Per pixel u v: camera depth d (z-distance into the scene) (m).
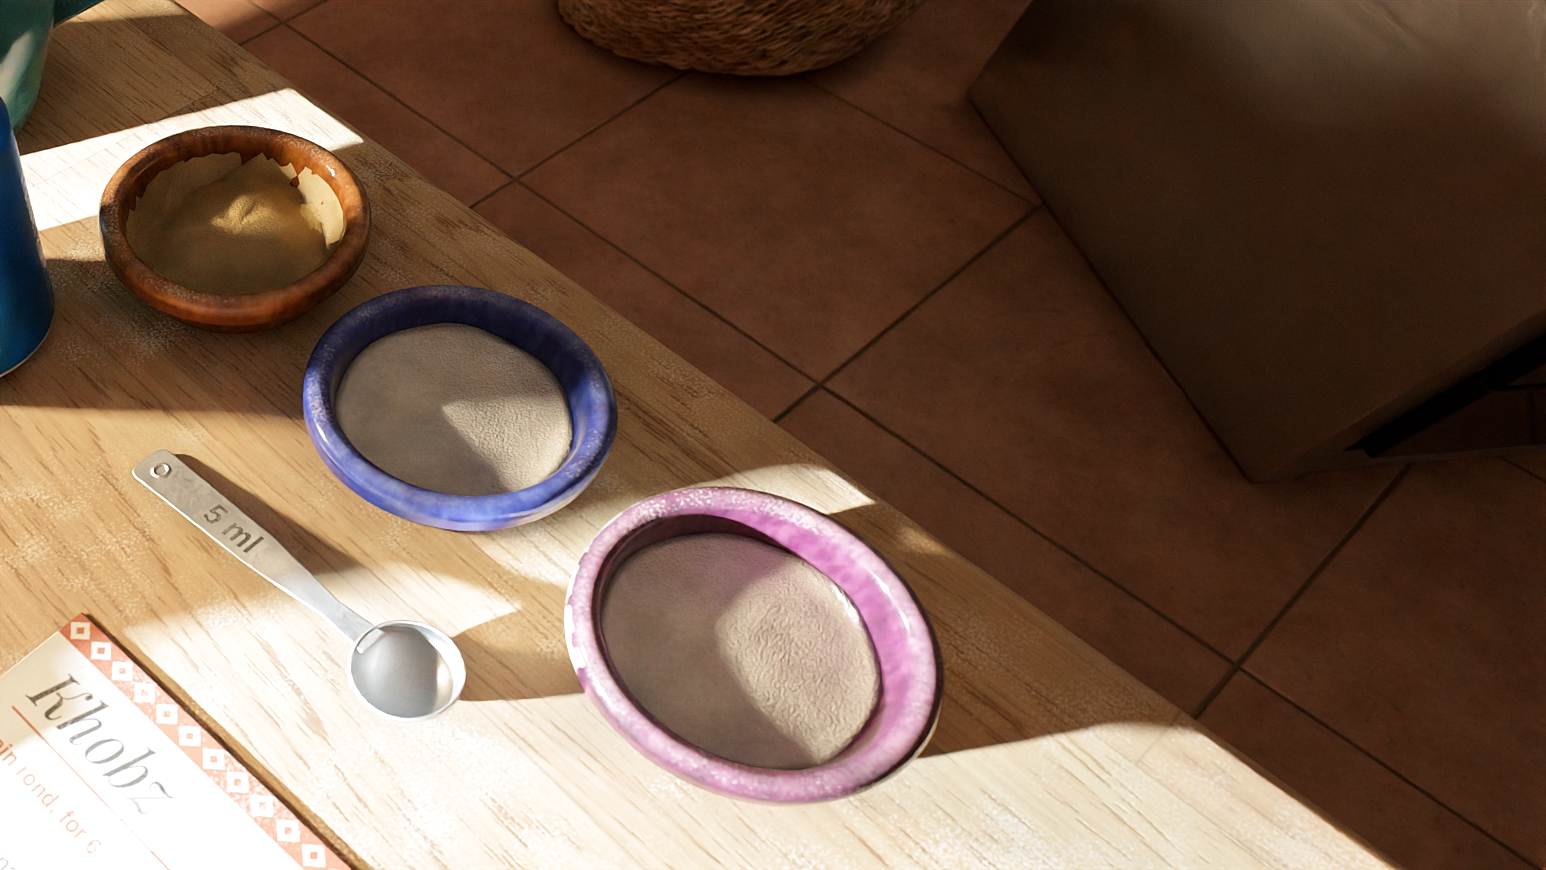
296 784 0.319
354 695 0.333
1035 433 1.269
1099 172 1.373
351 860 0.307
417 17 1.723
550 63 1.653
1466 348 1.003
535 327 0.373
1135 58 1.307
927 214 1.462
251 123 0.476
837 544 0.323
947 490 1.231
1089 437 1.264
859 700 0.310
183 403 0.395
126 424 0.390
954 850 0.304
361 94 1.626
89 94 0.489
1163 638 1.128
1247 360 1.209
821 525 0.325
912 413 1.289
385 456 0.361
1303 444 1.158
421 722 0.317
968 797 0.312
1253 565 1.170
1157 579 1.164
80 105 0.485
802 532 0.328
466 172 1.530
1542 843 1.009
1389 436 1.122
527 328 0.375
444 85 1.632
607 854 0.306
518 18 1.715
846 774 0.285
